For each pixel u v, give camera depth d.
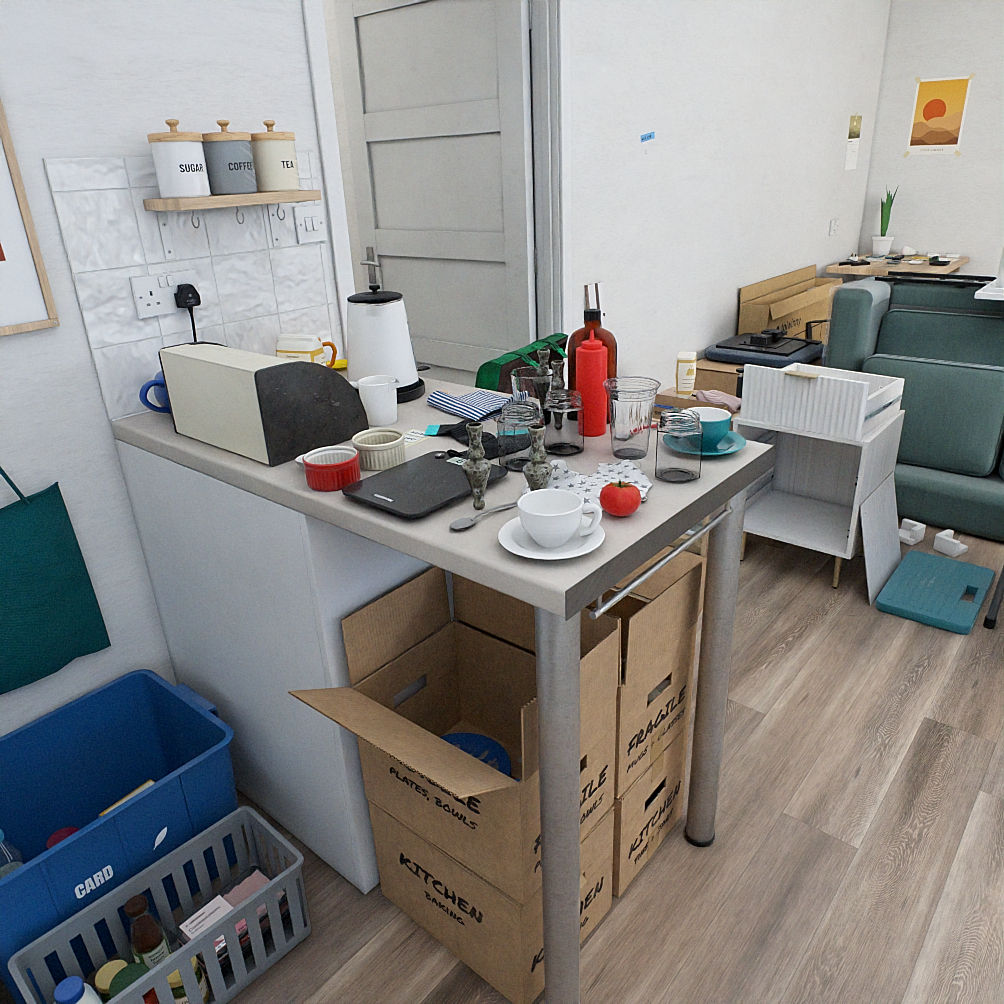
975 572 2.623
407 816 1.390
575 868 1.164
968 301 3.071
